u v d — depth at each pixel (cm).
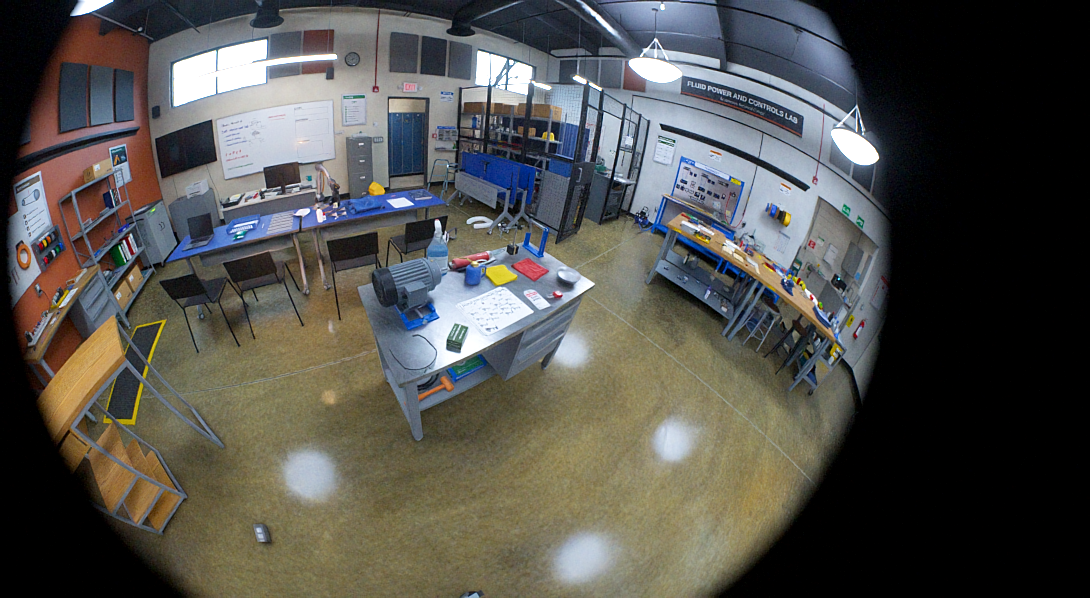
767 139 168.8
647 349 176.3
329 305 221.2
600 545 47.9
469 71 500.5
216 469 64.2
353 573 39.8
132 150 159.4
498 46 501.9
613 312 225.6
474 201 512.4
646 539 38.7
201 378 116.8
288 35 285.2
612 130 500.4
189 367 119.6
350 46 360.3
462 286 125.2
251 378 135.0
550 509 77.5
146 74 139.4
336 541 55.4
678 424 103.2
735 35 105.2
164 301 170.6
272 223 206.9
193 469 54.1
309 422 119.0
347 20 327.3
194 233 166.5
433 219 217.5
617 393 142.5
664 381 141.7
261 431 102.2
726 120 242.6
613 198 434.8
